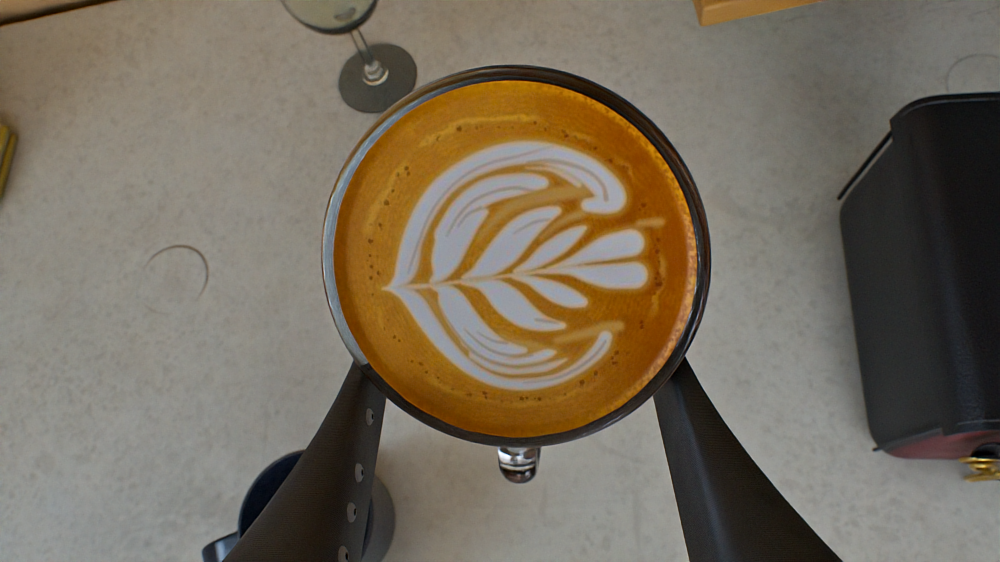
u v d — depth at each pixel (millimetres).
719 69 624
